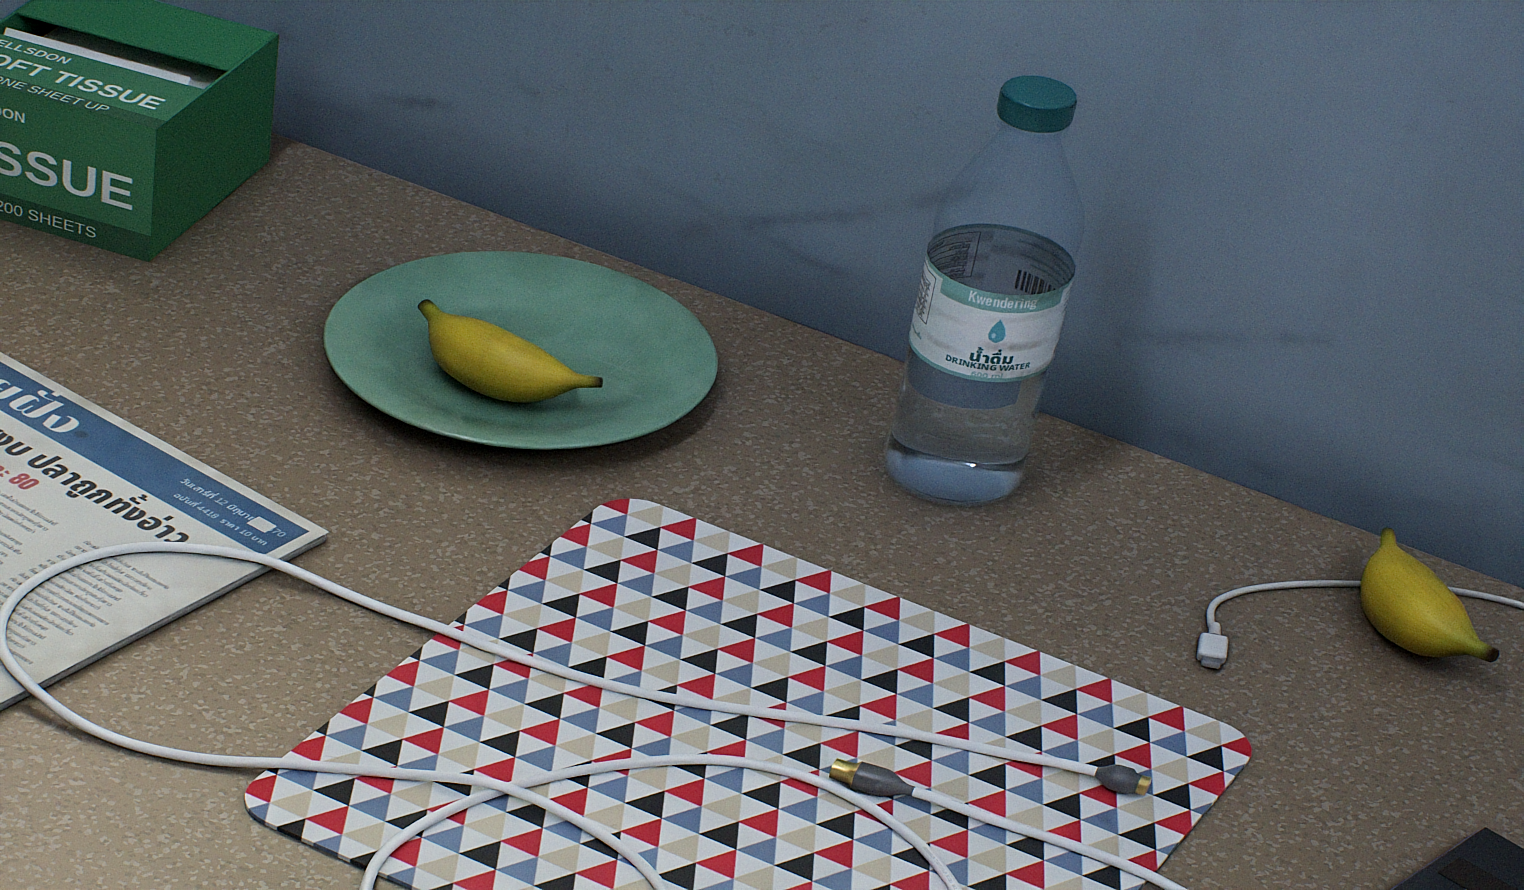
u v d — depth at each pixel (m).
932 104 1.734
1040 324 1.629
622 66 1.810
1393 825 1.529
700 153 1.816
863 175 1.775
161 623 1.544
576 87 1.831
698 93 1.797
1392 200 1.641
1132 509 1.708
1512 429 1.674
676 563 1.625
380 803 1.462
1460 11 1.574
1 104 1.767
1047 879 1.470
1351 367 1.699
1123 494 1.718
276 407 1.698
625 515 1.652
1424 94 1.605
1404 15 1.589
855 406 1.755
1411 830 1.527
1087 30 1.671
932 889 1.457
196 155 1.798
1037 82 1.587
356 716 1.508
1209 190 1.685
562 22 1.814
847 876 1.458
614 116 1.829
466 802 1.463
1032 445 1.744
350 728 1.501
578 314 1.785
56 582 1.556
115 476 1.627
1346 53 1.612
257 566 1.582
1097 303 1.749
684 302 1.818
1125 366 1.761
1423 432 1.698
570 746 1.507
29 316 1.739
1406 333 1.674
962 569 1.651
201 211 1.829
